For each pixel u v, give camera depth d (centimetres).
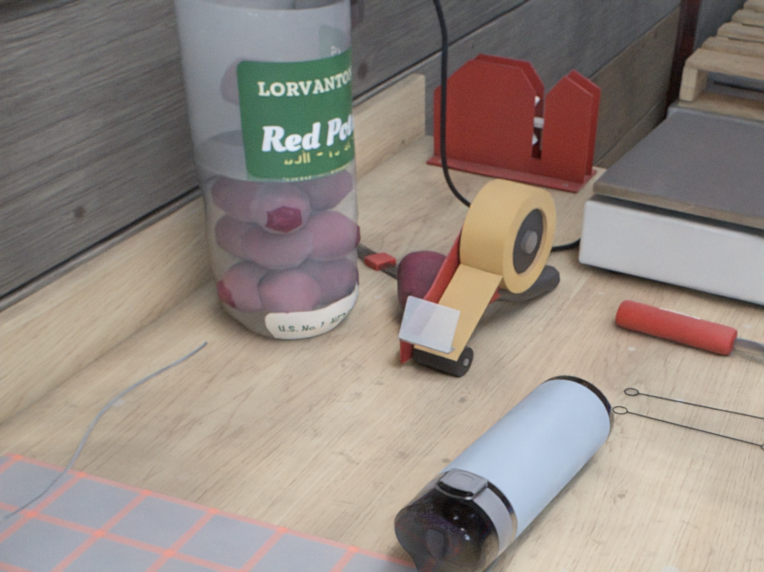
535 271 115.3
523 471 84.2
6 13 87.5
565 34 214.7
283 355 110.2
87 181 101.8
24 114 92.4
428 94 164.8
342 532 89.2
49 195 97.8
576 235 138.0
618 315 117.9
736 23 330.6
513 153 150.4
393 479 95.3
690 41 322.1
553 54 211.6
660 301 125.4
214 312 116.1
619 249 125.7
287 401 103.7
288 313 108.7
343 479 94.8
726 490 97.5
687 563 89.3
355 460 97.1
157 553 85.5
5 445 95.2
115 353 108.2
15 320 95.2
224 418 100.8
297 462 96.3
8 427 97.3
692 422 105.9
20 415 98.8
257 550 86.6
